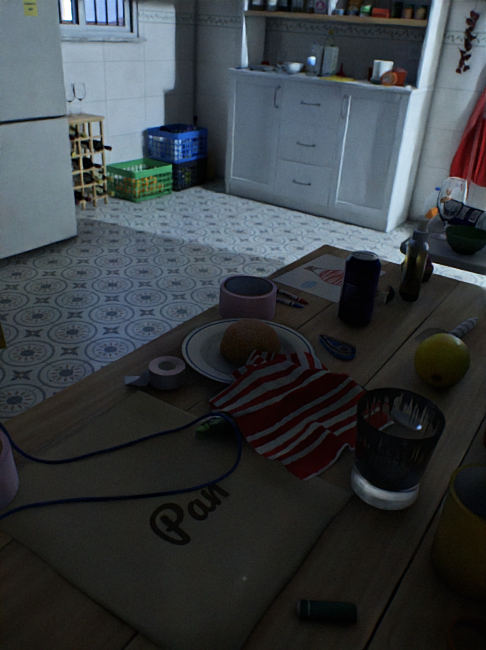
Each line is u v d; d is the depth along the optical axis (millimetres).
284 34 4144
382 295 1055
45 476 616
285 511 588
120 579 509
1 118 2703
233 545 550
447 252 1327
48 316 2512
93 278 2899
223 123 4711
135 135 4356
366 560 546
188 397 762
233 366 829
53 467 629
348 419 736
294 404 739
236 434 671
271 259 3283
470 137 3696
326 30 3964
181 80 4586
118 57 3991
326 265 1214
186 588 501
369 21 3500
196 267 3110
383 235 3793
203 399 761
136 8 4005
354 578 527
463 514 485
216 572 521
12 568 514
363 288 936
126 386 776
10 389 2017
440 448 700
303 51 4110
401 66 3775
